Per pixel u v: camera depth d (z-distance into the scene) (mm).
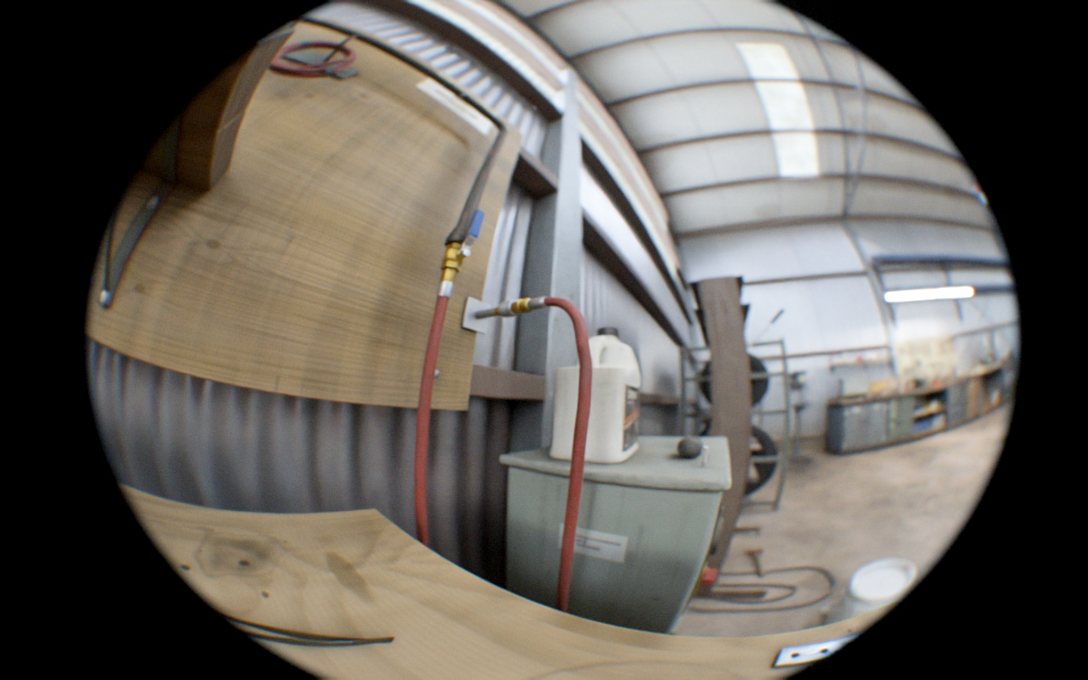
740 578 649
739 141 2739
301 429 282
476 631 74
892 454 1423
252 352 175
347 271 274
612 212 1687
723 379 910
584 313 1073
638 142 3342
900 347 2201
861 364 2746
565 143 939
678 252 5037
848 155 1835
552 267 724
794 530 940
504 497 598
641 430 1595
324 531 153
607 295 1306
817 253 3509
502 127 452
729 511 727
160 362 74
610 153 1929
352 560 124
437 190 391
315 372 235
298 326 222
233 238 144
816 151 2183
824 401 3035
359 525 191
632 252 1890
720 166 3358
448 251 347
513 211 765
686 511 276
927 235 1641
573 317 339
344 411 348
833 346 3135
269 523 118
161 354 76
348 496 310
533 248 788
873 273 2685
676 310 3405
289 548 98
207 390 167
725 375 910
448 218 412
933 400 1428
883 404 1937
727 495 758
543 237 780
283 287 206
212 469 138
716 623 367
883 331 2546
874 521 546
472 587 130
